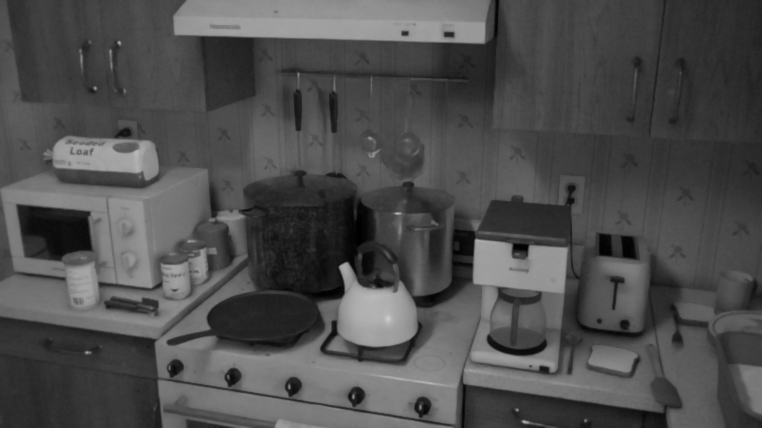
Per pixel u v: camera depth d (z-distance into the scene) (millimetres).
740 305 1886
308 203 1896
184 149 2366
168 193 2047
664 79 1626
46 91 2068
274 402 1738
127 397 1973
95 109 2410
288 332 1741
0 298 1975
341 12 1660
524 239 1525
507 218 1628
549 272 1532
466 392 1690
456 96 2078
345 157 2225
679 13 1578
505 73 1714
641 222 2046
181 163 2385
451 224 1962
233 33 1715
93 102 2037
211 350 1752
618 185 2033
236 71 2101
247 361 1731
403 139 2076
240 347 1766
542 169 2076
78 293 1891
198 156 2360
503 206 1714
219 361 1753
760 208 1951
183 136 2353
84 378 1994
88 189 2028
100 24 1959
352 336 1694
